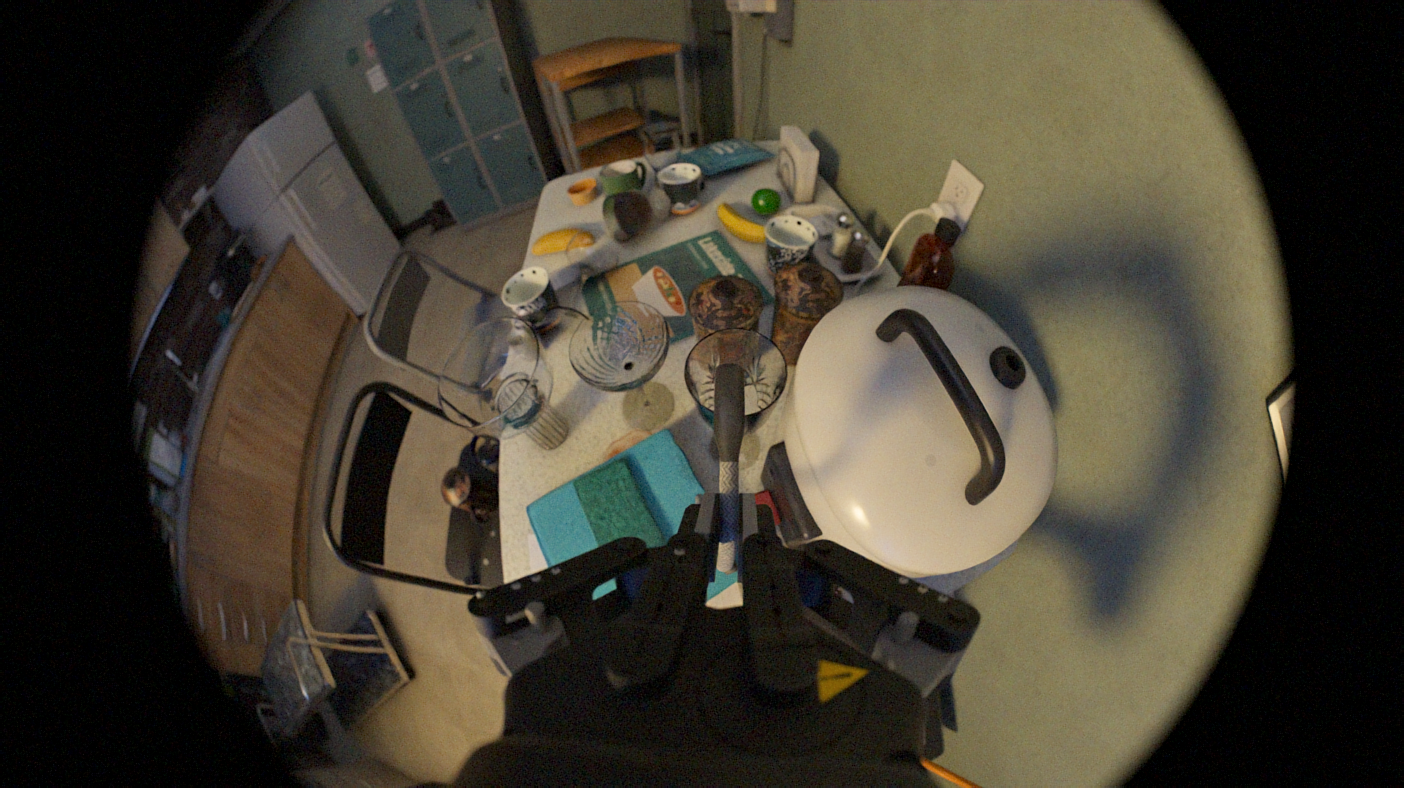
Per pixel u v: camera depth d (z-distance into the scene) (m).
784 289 0.405
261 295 0.806
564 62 0.994
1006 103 0.244
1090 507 0.242
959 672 0.468
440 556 1.008
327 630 0.709
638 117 1.707
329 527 0.343
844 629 0.081
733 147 0.771
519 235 1.945
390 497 1.121
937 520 0.190
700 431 0.460
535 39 1.409
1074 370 0.271
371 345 0.576
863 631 0.075
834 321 0.286
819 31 0.536
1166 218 0.103
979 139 0.317
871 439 0.221
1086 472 0.254
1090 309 0.234
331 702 0.424
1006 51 0.196
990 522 0.183
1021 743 0.208
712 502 0.138
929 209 0.419
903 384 0.235
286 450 0.940
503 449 0.457
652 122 2.193
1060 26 0.105
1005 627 0.366
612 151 1.920
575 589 0.081
